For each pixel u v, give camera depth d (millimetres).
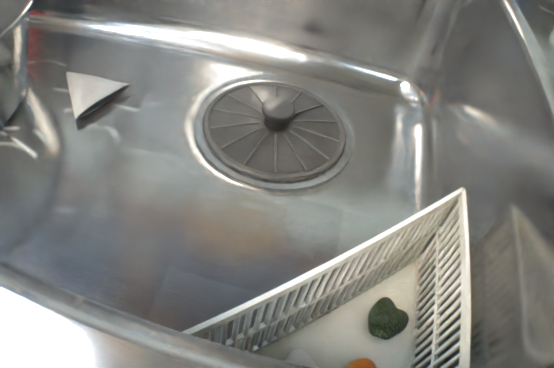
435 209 292
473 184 342
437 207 291
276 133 454
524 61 289
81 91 444
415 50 503
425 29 480
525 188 252
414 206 419
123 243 353
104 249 346
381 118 506
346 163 455
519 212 252
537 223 226
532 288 211
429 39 485
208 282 342
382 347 314
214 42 550
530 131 262
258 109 477
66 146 413
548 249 207
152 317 315
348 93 528
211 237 370
